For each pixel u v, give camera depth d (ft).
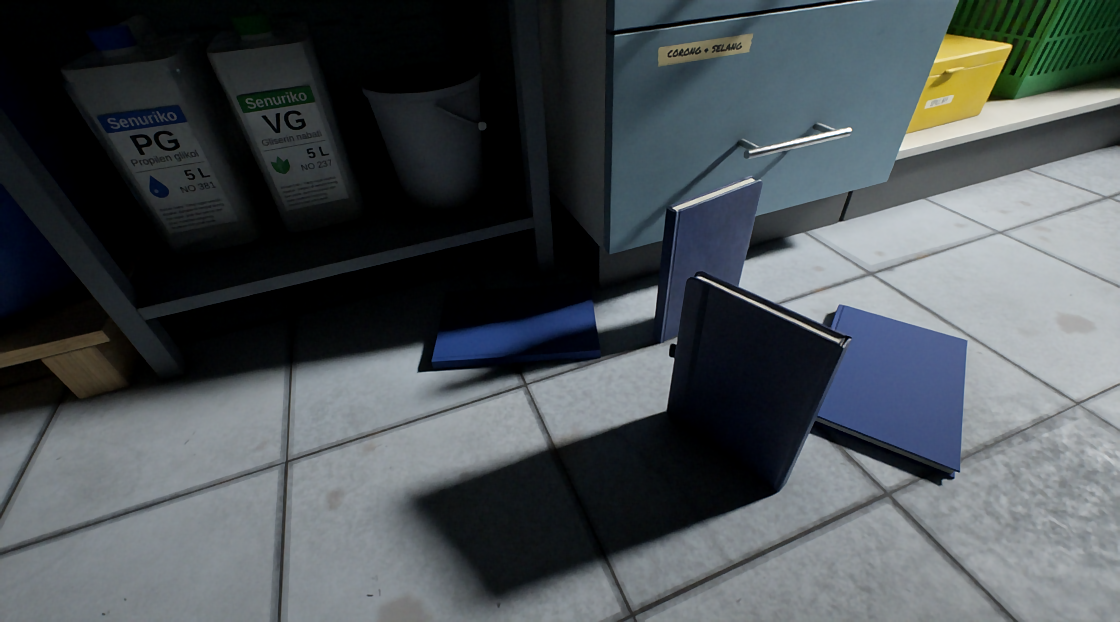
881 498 1.683
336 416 2.081
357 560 1.610
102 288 1.978
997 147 3.226
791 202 2.553
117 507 1.802
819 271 2.700
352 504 1.765
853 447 1.842
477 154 2.510
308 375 2.277
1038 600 1.424
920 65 2.332
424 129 2.256
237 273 2.249
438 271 2.885
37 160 1.737
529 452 1.896
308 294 2.772
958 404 1.908
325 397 2.167
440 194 2.494
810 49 2.059
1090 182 3.319
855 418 1.882
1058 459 1.763
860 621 1.405
